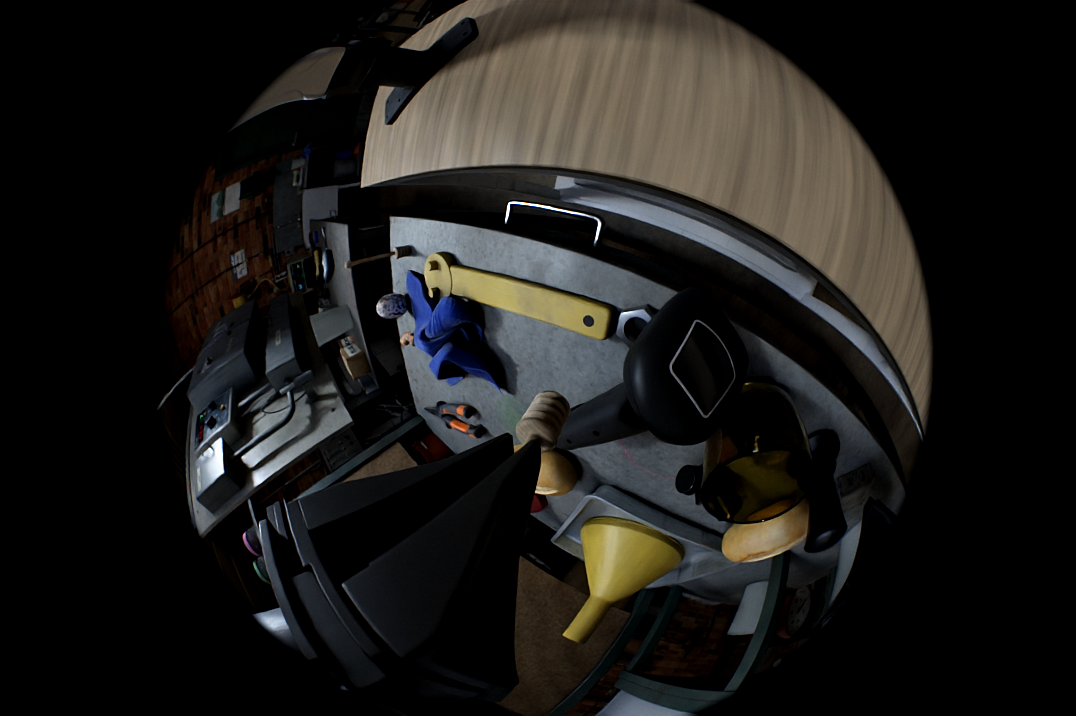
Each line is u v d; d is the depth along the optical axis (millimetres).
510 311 234
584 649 208
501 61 87
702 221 510
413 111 154
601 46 54
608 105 85
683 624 1035
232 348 325
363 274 1335
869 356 122
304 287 1426
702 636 812
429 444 2027
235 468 184
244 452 226
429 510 56
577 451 287
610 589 229
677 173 90
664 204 515
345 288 467
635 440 228
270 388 410
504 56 82
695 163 82
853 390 246
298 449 361
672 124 75
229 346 322
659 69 52
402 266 353
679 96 60
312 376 462
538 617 272
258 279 1095
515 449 312
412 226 293
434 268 266
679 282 203
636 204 636
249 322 456
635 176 104
